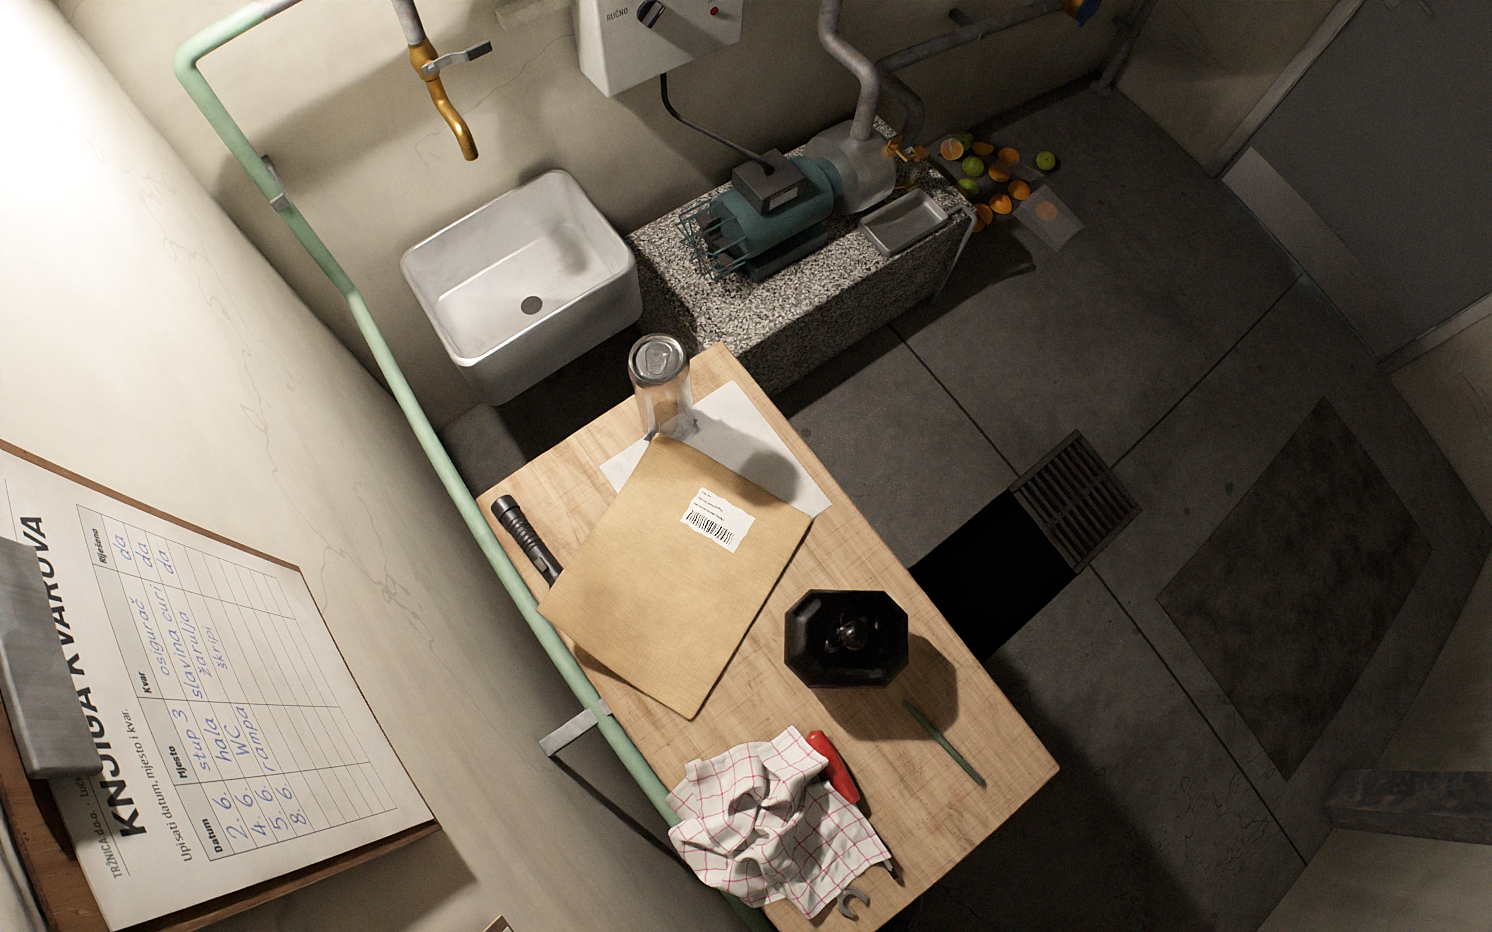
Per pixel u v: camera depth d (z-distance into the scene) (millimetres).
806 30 1345
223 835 223
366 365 1349
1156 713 1618
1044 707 1612
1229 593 1733
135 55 582
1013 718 784
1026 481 1804
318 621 449
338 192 970
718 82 1335
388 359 1009
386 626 613
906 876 718
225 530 409
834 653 705
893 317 1918
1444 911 1005
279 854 249
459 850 444
